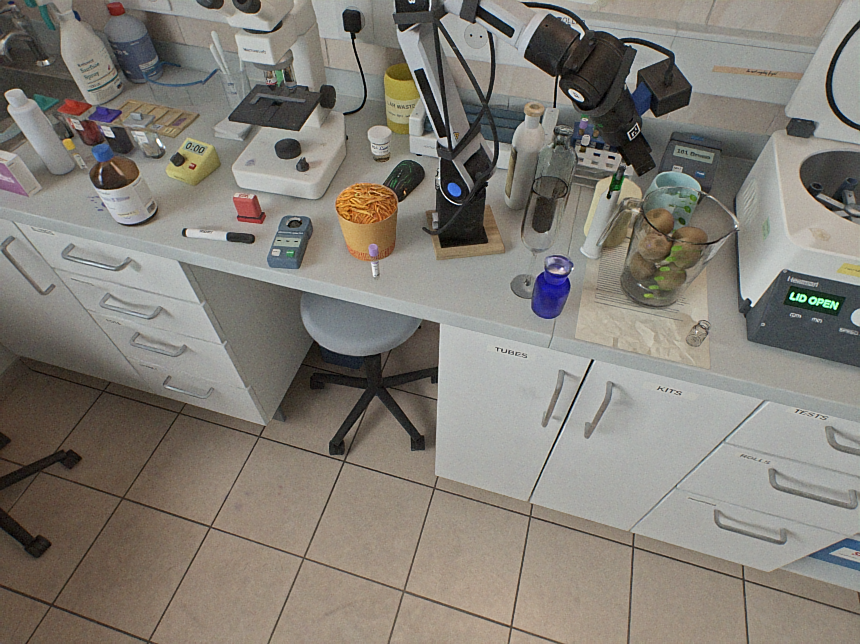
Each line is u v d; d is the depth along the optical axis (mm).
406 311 916
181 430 1723
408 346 1936
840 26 795
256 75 1345
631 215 935
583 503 1376
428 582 1447
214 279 1173
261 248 974
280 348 1583
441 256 948
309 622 1386
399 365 1884
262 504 1575
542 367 962
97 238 1025
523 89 1180
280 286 1489
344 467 1648
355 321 1299
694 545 1376
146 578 1449
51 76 1357
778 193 827
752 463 1005
